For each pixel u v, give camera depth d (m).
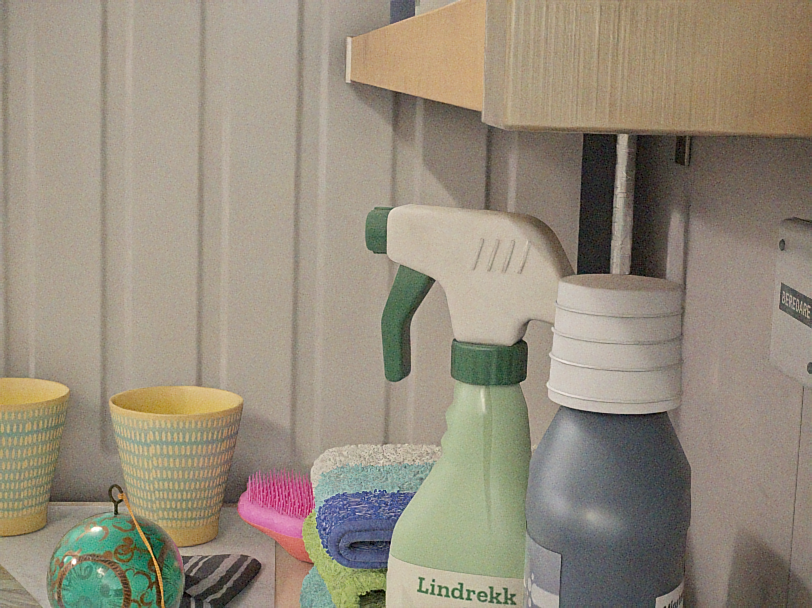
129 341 1.121
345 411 1.142
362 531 0.782
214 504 1.026
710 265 1.041
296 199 1.115
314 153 1.113
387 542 0.792
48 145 1.093
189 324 1.122
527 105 0.314
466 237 0.667
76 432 1.128
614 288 0.564
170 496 1.006
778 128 0.319
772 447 0.904
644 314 0.561
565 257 0.674
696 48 0.315
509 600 0.672
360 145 1.112
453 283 0.672
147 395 1.065
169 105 1.096
